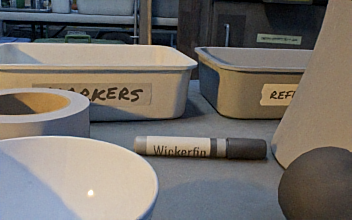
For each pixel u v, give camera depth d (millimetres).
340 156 233
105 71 436
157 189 180
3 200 225
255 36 1930
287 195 239
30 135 306
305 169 235
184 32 2312
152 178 195
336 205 200
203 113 515
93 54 591
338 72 318
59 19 2378
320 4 2171
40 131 309
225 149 364
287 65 652
